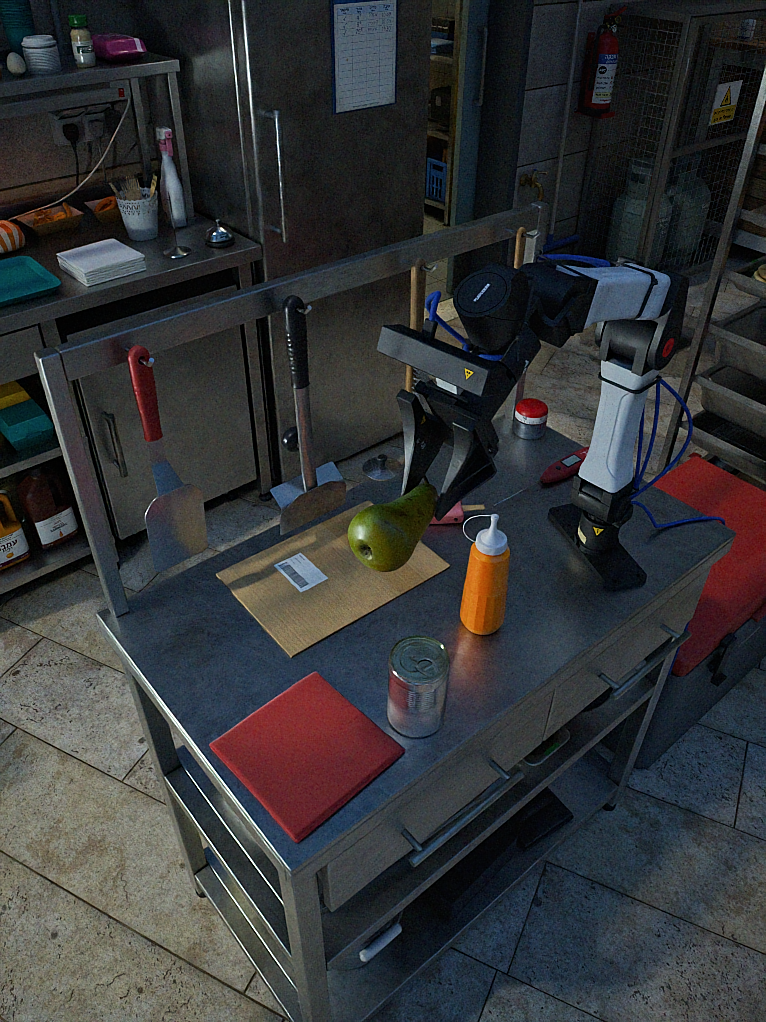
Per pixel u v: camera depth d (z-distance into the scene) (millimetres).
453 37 4703
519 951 1588
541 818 1668
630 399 1042
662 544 1273
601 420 1090
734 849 1759
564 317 787
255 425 2531
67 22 2176
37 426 2087
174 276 2058
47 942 1590
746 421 2244
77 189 2290
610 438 1090
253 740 971
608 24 3398
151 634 1114
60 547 2332
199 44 2037
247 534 2600
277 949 1476
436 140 5237
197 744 973
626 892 1684
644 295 925
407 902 1212
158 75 2267
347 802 914
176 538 1078
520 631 1124
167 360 2194
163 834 1781
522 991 1529
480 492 1376
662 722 1780
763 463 2223
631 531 1298
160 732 1300
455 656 1087
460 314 740
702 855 1748
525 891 1686
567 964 1568
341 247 2380
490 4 3322
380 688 1043
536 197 3828
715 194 4047
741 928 1622
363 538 756
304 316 1034
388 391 2840
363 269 1117
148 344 955
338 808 904
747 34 4003
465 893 1492
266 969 1448
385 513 755
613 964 1568
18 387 2200
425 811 1017
